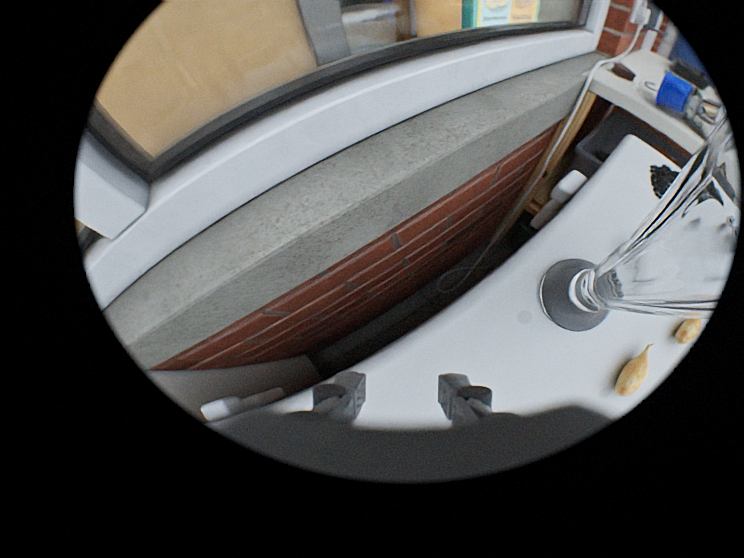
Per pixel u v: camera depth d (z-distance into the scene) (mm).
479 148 247
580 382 116
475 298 175
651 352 112
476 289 183
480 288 182
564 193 264
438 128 234
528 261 187
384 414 121
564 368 127
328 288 332
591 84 310
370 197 193
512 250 1018
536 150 464
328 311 425
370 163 211
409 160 209
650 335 122
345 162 215
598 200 215
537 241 200
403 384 137
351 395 65
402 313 897
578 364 126
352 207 188
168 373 198
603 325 141
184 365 231
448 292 935
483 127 230
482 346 150
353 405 63
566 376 122
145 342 120
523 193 662
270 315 285
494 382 130
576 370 123
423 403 126
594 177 240
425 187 238
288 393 432
